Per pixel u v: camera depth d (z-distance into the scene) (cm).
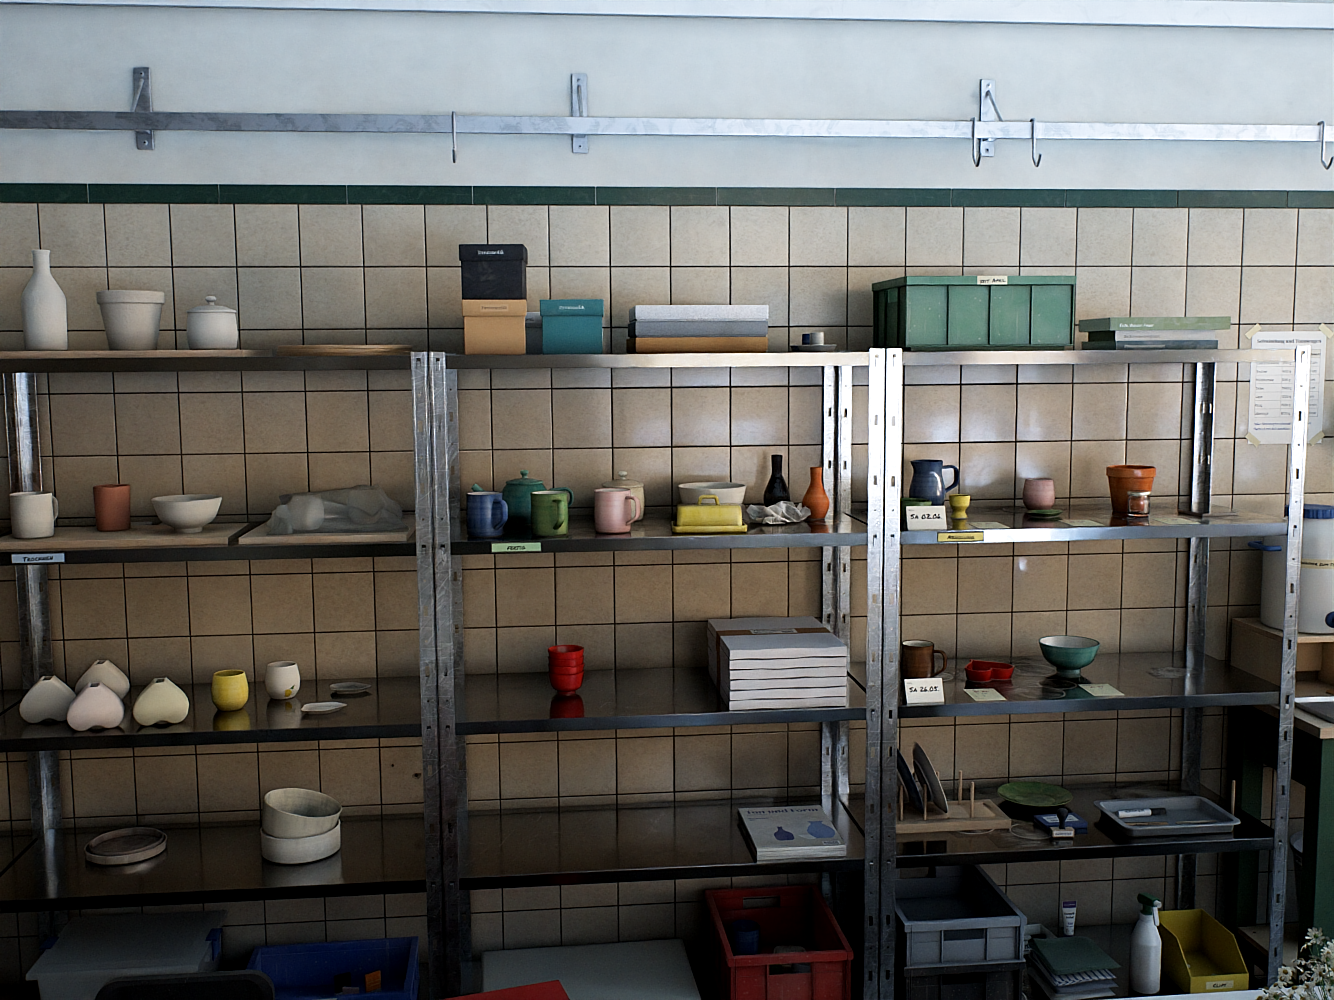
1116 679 322.1
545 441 329.6
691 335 291.1
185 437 320.2
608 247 326.1
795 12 322.2
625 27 320.7
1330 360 349.5
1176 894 361.7
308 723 288.8
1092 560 348.5
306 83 314.2
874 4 324.0
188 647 325.8
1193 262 342.5
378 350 287.7
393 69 316.0
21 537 282.2
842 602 341.3
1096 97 335.0
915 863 303.9
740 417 334.2
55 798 325.2
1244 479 350.6
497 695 311.5
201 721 291.1
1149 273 341.6
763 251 330.2
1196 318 302.6
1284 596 334.2
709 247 328.7
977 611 346.7
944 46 329.4
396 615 330.4
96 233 312.9
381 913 338.4
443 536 283.7
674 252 327.9
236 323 318.5
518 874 294.4
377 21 314.4
